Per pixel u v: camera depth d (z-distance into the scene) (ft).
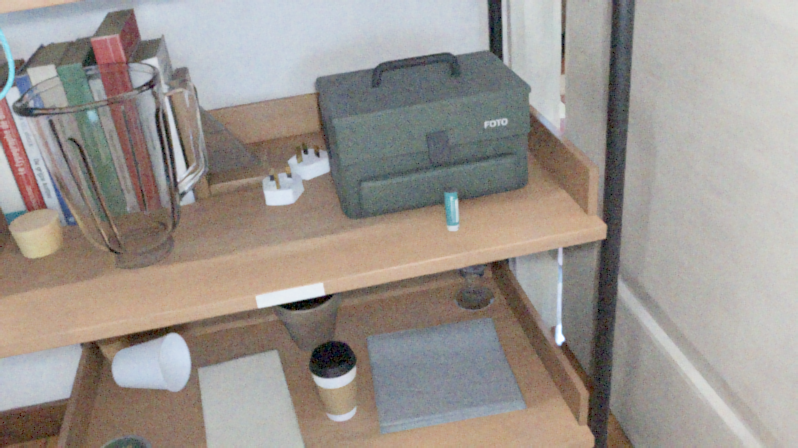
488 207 2.817
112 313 2.435
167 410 3.566
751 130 2.392
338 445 3.266
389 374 3.618
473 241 2.613
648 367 3.488
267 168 3.186
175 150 2.968
